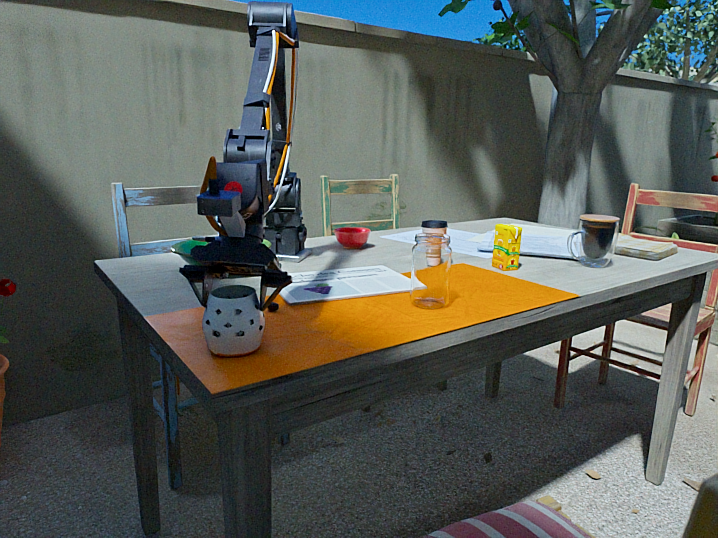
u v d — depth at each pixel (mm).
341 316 900
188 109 2029
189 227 2127
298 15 2185
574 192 2767
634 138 3960
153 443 1344
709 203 1963
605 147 3758
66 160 1827
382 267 1219
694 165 4632
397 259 1338
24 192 1775
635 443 1878
